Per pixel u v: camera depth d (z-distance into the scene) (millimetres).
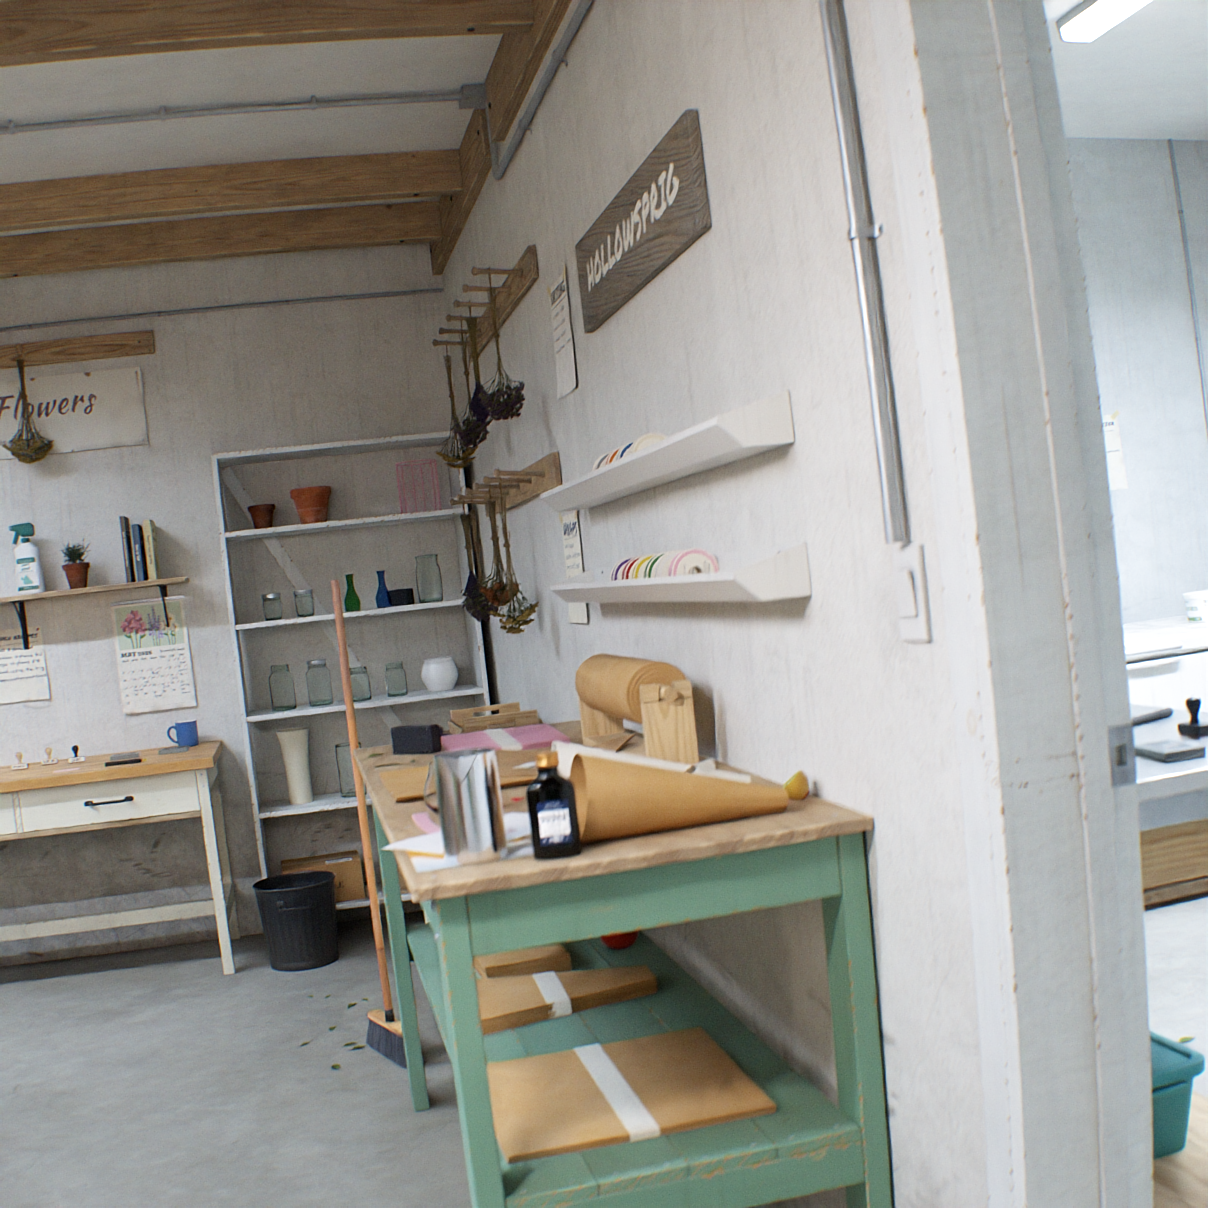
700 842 1794
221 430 5273
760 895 1833
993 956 1506
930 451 1528
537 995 2583
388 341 5404
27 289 5108
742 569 1944
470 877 1732
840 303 1746
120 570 5199
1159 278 5013
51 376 5120
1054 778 1471
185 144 4031
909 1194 1832
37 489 5128
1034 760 1464
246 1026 4113
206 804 4723
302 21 2994
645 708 2400
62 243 4727
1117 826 1488
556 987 2619
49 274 5125
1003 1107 1511
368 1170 2957
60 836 5159
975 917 1542
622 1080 2136
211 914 4984
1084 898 1481
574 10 2887
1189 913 4118
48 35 2876
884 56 1501
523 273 3678
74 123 3648
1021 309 1456
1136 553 4997
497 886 1727
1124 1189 1492
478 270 3660
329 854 5303
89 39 2896
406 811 2315
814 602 1962
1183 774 1846
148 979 4761
